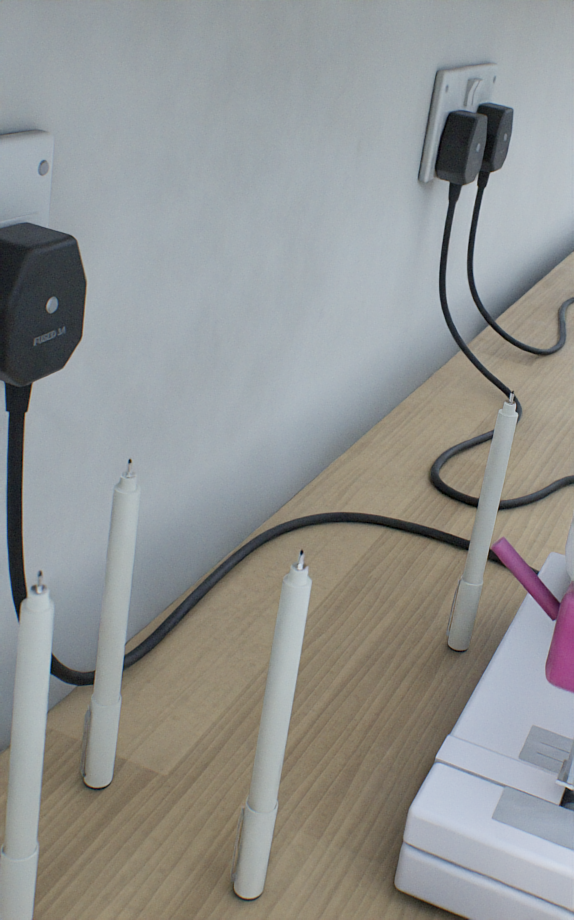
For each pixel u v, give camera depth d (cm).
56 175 46.7
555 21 119.9
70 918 41.8
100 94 48.1
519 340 112.2
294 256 72.0
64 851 44.6
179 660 56.7
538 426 92.9
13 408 44.2
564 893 42.5
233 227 63.0
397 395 102.4
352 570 67.4
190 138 56.0
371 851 47.4
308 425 82.8
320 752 52.4
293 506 73.3
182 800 48.1
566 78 132.4
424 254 98.4
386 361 96.5
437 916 44.9
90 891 43.0
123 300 54.3
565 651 42.1
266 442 76.1
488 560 71.4
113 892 43.2
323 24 66.8
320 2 65.6
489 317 104.7
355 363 89.0
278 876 45.3
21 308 41.1
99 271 51.7
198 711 53.5
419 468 81.7
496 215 118.7
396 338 97.4
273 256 69.0
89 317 51.9
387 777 51.7
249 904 43.8
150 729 51.8
